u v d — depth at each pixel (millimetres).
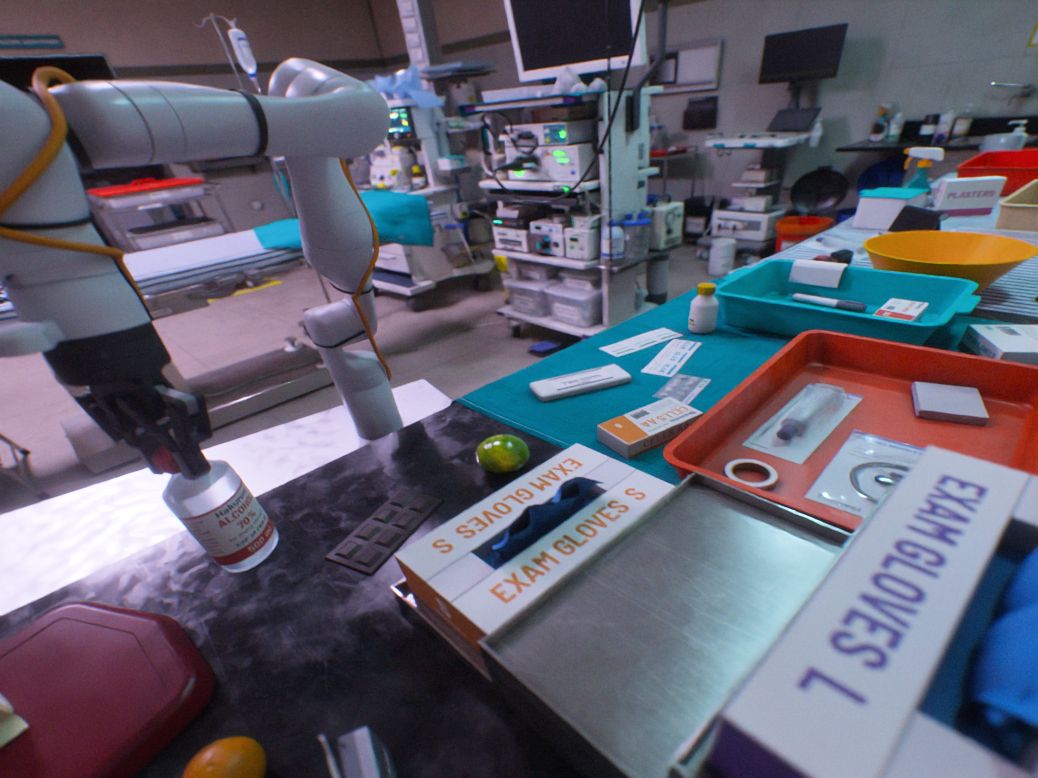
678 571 406
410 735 391
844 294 1028
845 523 461
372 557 544
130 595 536
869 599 227
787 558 408
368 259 754
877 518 267
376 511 612
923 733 180
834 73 3081
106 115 378
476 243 3448
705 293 918
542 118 2107
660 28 1734
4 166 330
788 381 782
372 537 574
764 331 952
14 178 336
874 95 3238
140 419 431
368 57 5971
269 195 5901
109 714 404
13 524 892
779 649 211
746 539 428
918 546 249
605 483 516
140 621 475
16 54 4248
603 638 362
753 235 3567
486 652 352
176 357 3064
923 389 710
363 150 576
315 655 457
